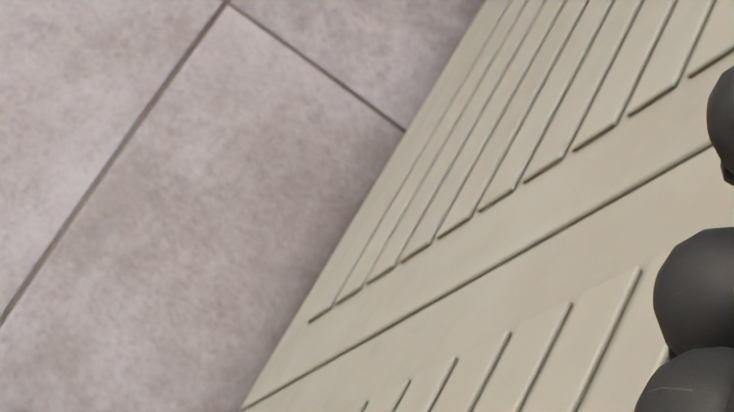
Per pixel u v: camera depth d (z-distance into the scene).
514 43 0.813
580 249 0.509
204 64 0.969
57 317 0.902
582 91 0.621
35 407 0.887
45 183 0.915
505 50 0.824
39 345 0.895
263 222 0.961
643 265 0.446
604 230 0.498
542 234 0.560
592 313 0.454
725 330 0.127
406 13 1.032
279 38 0.994
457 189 0.722
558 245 0.534
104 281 0.917
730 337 0.127
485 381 0.513
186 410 0.919
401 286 0.712
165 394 0.917
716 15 0.515
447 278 0.645
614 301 0.443
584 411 0.413
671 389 0.114
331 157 0.988
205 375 0.928
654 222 0.458
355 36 1.013
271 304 0.952
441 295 0.641
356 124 0.999
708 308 0.128
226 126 0.965
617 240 0.480
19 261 0.900
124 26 0.954
